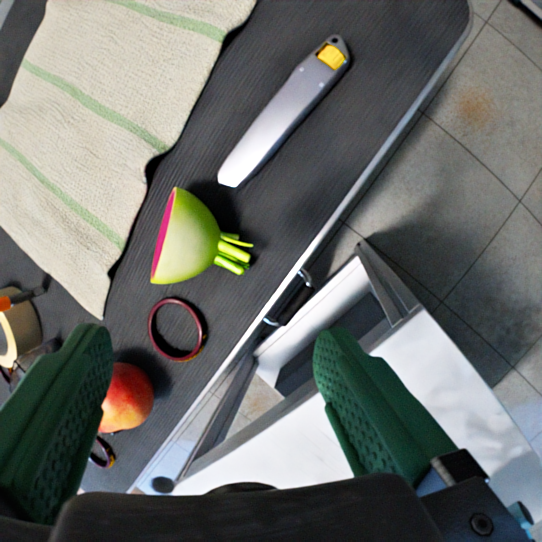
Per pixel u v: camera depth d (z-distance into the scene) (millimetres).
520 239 734
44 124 275
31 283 356
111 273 318
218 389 1092
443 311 844
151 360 338
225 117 248
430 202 773
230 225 274
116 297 325
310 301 779
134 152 254
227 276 288
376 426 71
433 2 181
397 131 225
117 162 276
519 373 833
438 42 192
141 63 244
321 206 253
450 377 279
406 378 289
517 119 646
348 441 89
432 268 819
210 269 290
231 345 308
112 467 429
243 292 289
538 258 732
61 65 260
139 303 320
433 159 740
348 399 94
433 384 285
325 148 239
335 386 104
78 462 68
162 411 358
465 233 772
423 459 58
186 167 268
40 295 357
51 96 272
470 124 687
